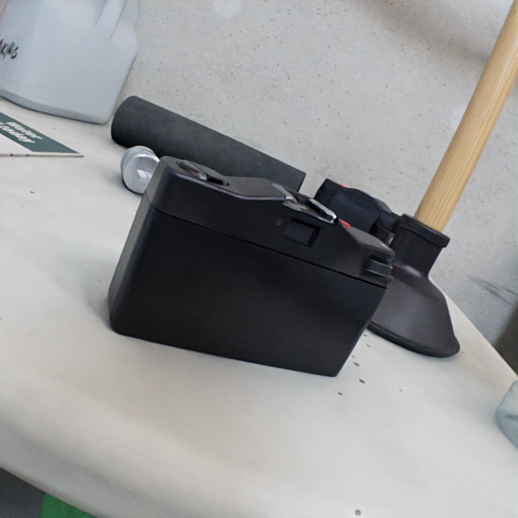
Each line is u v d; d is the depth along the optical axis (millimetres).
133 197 303
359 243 162
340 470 130
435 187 289
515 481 161
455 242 707
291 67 653
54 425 104
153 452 108
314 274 161
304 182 698
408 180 687
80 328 139
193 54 655
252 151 437
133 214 270
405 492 130
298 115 671
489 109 268
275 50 647
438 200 287
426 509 125
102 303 160
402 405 189
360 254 164
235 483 110
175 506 106
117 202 277
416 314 270
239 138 686
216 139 434
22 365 111
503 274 716
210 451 115
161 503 106
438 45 627
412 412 187
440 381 236
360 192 413
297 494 114
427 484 139
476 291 727
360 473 132
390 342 261
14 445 105
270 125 678
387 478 134
